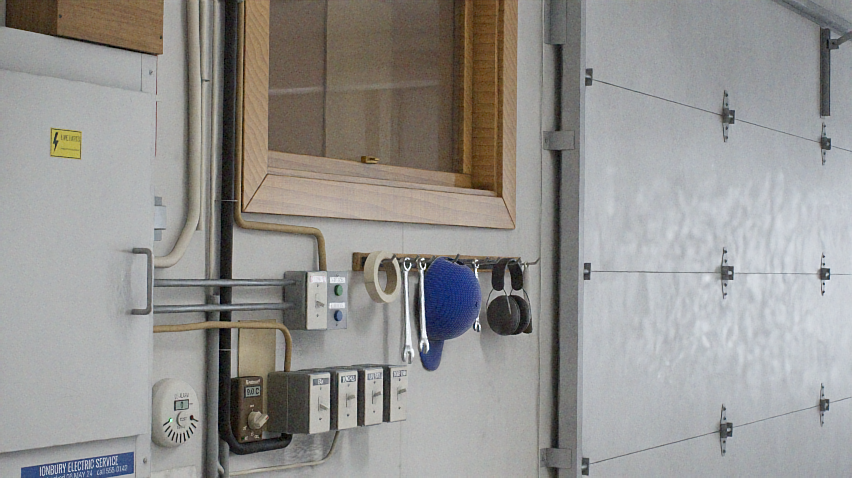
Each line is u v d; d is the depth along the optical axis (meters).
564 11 4.185
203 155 2.874
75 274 2.429
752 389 5.549
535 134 4.132
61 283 2.402
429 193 3.600
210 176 2.907
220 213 2.946
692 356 5.014
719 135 5.242
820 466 6.321
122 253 2.525
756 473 5.594
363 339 3.388
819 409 6.302
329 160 3.380
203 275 2.901
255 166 3.010
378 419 3.241
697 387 5.055
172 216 2.822
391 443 3.490
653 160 4.719
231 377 2.976
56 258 2.392
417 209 3.552
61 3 2.411
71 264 2.421
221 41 2.948
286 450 3.135
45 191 2.371
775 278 5.785
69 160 2.417
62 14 2.413
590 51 4.311
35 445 2.353
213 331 2.894
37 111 2.356
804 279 6.115
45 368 2.371
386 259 3.342
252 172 3.002
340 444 3.308
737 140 5.406
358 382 3.202
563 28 4.185
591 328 4.315
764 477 5.676
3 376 2.295
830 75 6.337
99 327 2.477
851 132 6.739
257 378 2.999
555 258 4.241
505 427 3.981
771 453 5.747
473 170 3.948
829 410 6.432
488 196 3.857
